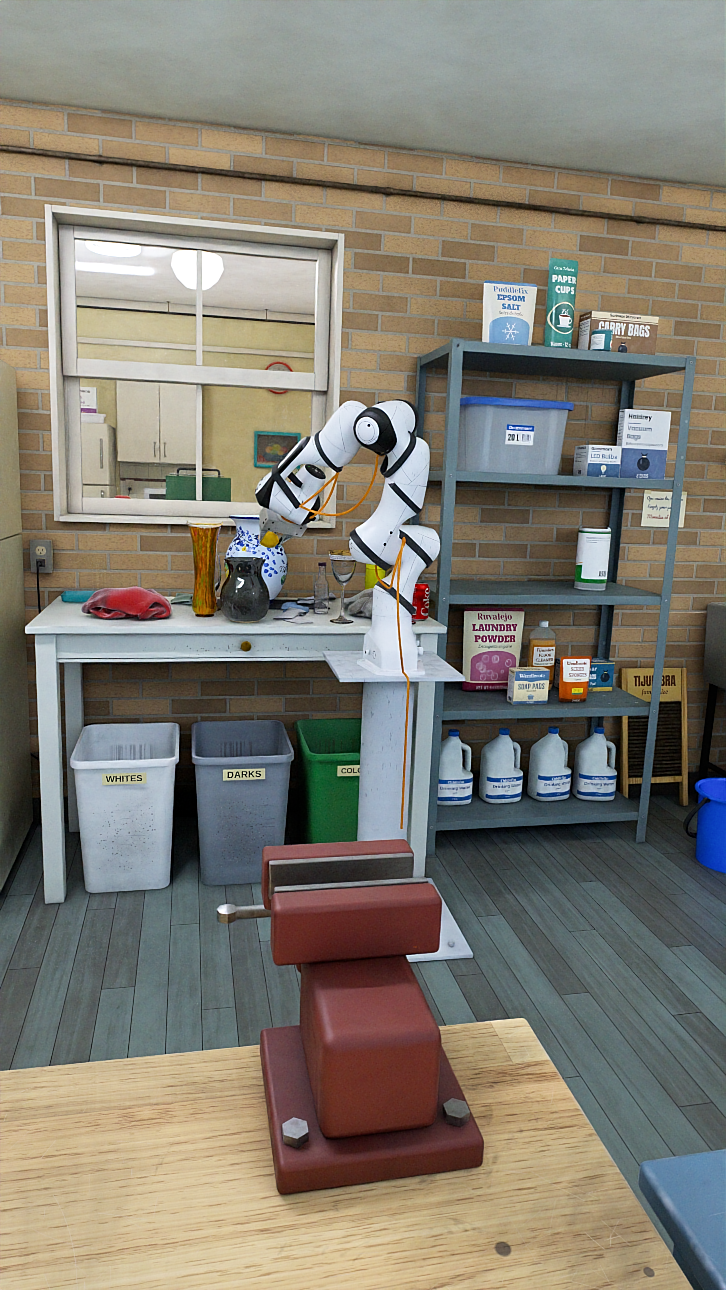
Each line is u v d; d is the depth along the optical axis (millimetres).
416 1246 423
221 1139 487
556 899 2622
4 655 2519
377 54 2245
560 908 2566
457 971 2212
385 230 2900
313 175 2819
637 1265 417
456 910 2531
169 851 2586
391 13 2047
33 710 2967
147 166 2696
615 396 3187
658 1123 1702
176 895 2559
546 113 2560
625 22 2047
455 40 2160
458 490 3131
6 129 2610
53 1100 512
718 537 3392
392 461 2100
